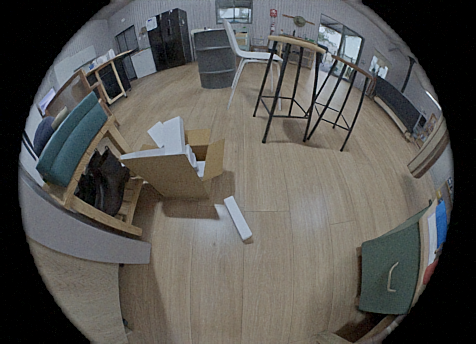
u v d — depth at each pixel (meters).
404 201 0.561
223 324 0.340
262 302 0.399
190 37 2.022
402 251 0.157
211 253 0.518
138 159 0.328
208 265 0.490
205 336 0.294
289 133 0.896
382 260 0.253
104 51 1.125
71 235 0.126
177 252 0.512
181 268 0.476
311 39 1.696
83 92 0.357
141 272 0.440
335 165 0.755
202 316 0.359
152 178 0.467
